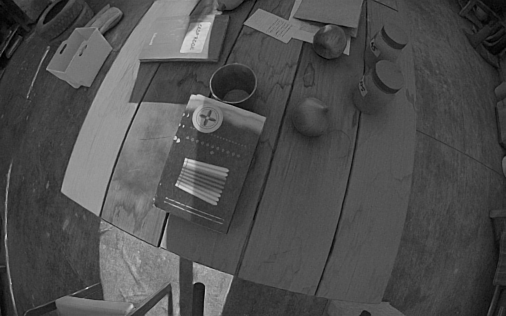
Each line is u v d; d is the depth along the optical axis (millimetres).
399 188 402
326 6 475
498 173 1175
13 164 1211
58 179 1186
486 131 1259
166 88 452
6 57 1566
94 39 1184
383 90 348
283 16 498
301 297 1045
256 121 320
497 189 1142
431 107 1293
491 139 1241
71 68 1089
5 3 1053
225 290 1057
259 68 460
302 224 390
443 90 1330
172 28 474
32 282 988
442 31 1498
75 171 412
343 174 410
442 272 1032
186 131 307
